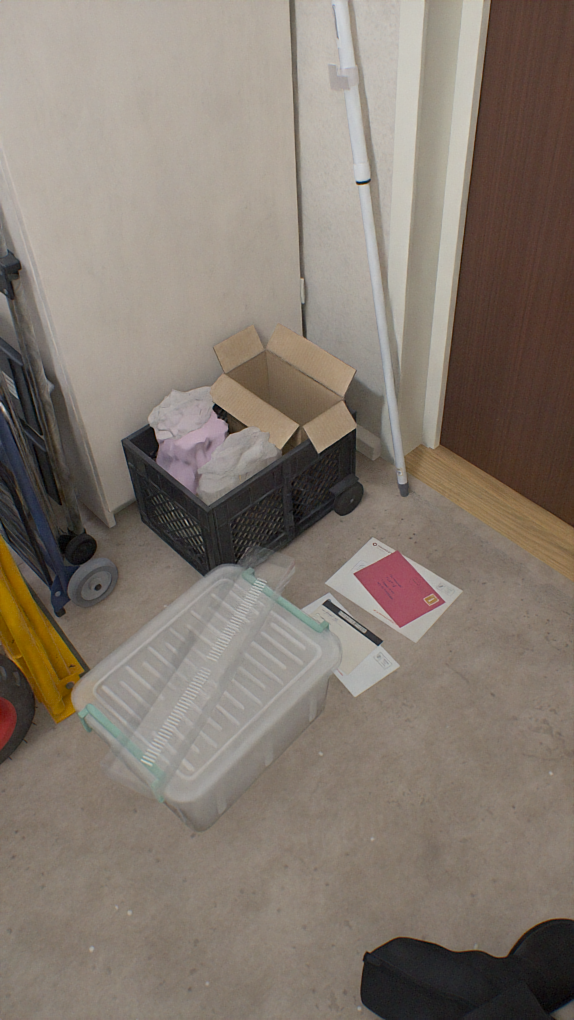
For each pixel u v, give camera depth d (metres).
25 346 1.496
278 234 1.731
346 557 1.802
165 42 1.335
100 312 1.526
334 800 1.444
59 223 1.375
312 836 1.404
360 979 1.257
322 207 1.707
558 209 1.423
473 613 1.689
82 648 1.680
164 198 1.490
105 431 1.690
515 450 1.817
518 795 1.434
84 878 1.377
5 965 1.295
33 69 1.216
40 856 1.405
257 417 1.690
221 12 1.374
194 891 1.355
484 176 1.500
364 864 1.370
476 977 1.154
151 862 1.389
